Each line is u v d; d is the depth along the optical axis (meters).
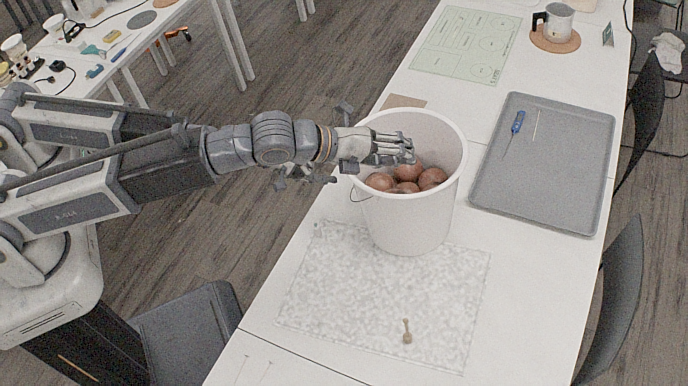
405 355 1.078
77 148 1.064
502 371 1.025
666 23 2.842
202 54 3.249
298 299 1.200
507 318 1.097
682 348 1.646
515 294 1.129
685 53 1.981
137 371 1.522
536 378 1.002
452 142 1.145
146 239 2.346
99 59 2.051
